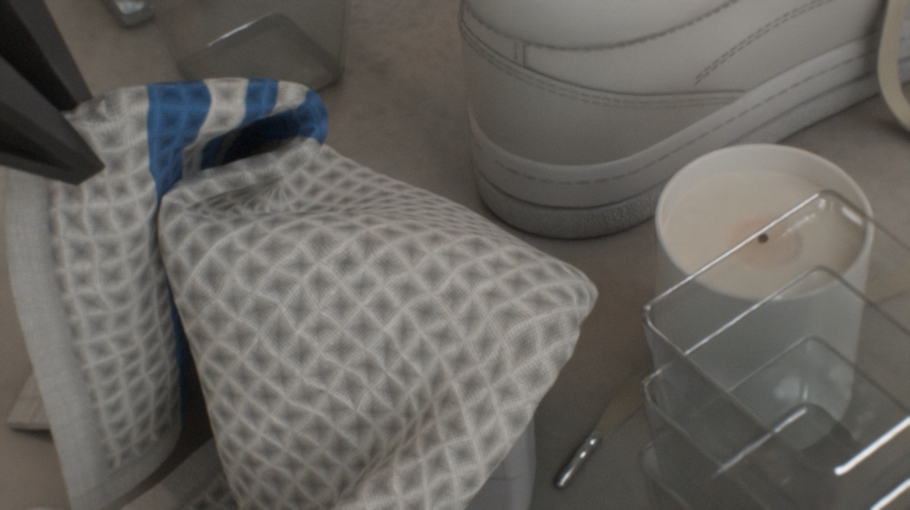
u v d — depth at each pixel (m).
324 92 0.617
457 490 0.411
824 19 0.556
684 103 0.541
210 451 0.515
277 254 0.426
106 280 0.439
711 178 0.500
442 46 0.629
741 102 0.560
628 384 0.524
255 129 0.472
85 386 0.455
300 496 0.448
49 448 0.522
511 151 0.546
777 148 0.495
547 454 0.511
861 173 0.576
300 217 0.436
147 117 0.422
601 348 0.535
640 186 0.553
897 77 0.581
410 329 0.420
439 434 0.412
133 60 0.634
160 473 0.514
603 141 0.535
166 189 0.443
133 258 0.440
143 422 0.478
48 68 0.416
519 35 0.510
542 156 0.541
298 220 0.434
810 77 0.573
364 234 0.428
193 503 0.502
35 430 0.527
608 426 0.515
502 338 0.416
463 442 0.410
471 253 0.428
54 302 0.439
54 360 0.448
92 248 0.434
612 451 0.510
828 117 0.594
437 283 0.422
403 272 0.423
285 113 0.448
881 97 0.599
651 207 0.563
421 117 0.606
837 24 0.563
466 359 0.416
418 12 0.642
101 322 0.446
